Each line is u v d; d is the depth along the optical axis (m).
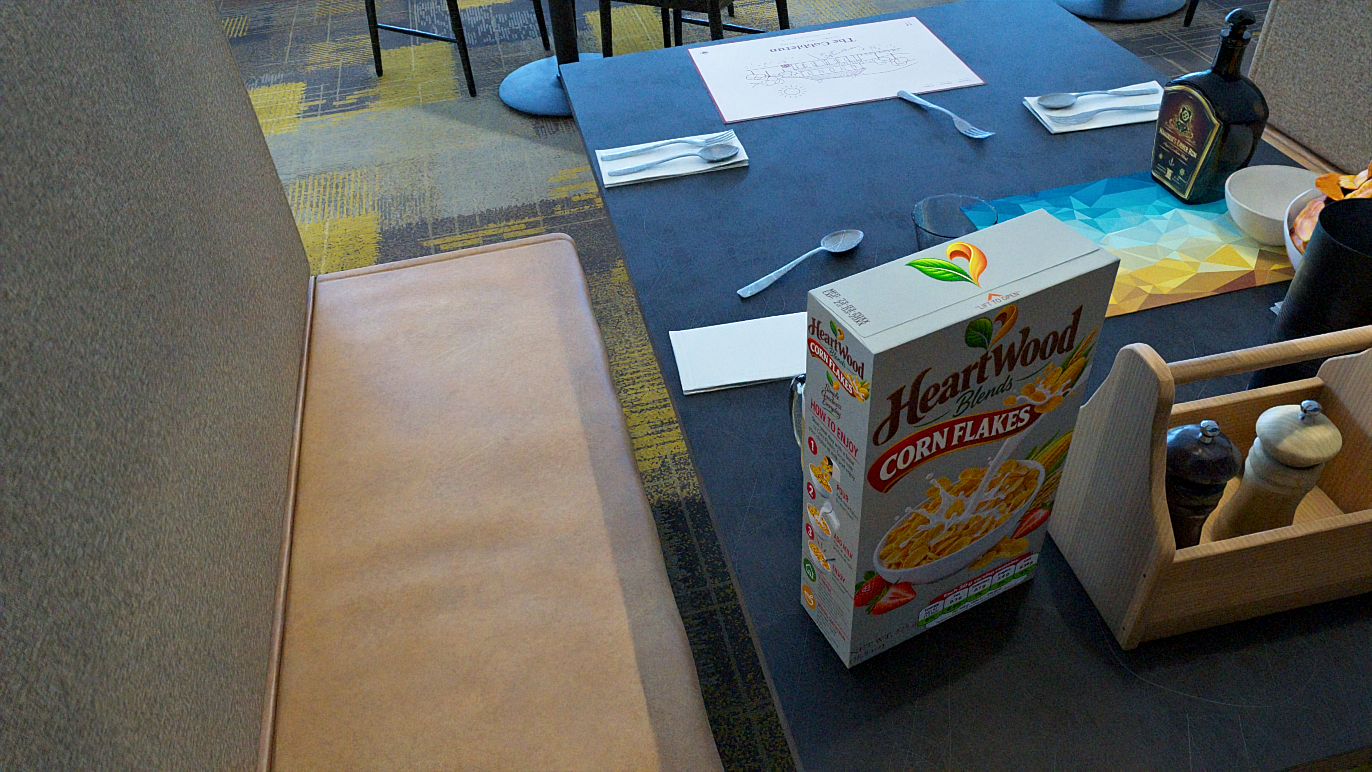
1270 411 0.734
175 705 0.845
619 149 1.419
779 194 1.301
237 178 1.374
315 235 2.729
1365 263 0.788
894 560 0.690
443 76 3.505
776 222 1.249
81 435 0.771
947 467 0.651
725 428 0.968
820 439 0.655
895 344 0.553
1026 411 0.654
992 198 1.259
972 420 0.631
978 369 0.601
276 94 3.480
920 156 1.354
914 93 1.500
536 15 3.542
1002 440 0.662
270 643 1.172
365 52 3.725
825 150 1.384
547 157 2.989
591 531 1.276
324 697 1.113
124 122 1.000
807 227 1.235
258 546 1.160
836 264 1.170
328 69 3.622
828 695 0.740
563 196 2.804
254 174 1.472
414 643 1.163
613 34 3.701
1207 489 0.712
